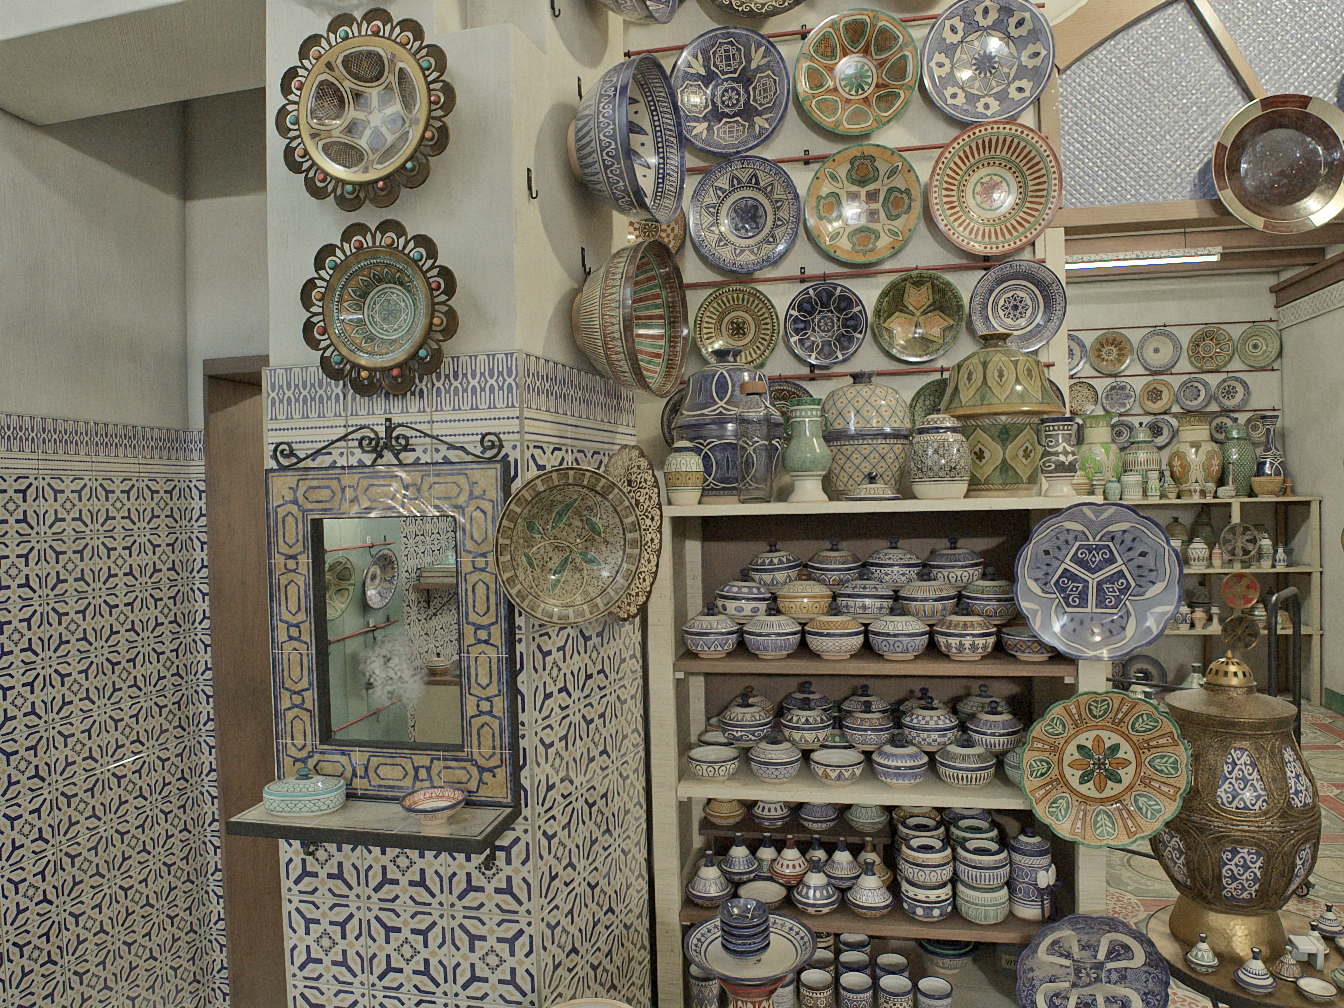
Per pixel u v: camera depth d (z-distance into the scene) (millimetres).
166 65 1706
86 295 2084
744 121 2072
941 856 1644
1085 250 5643
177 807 2330
